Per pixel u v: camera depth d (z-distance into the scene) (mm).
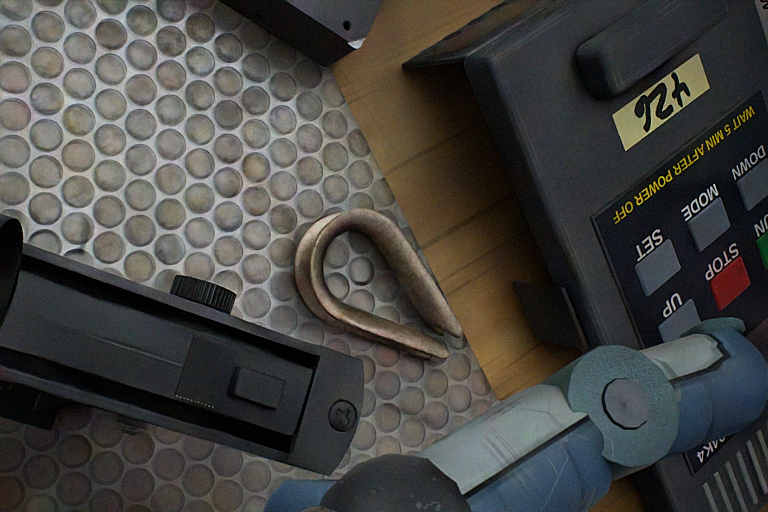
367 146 350
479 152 370
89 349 223
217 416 254
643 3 344
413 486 125
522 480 130
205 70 327
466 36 350
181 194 321
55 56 307
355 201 347
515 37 320
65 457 300
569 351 380
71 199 306
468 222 365
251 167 332
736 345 151
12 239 209
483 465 130
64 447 300
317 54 335
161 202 318
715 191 366
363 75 352
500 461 131
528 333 373
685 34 335
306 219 339
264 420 238
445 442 135
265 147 334
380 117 353
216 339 235
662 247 353
